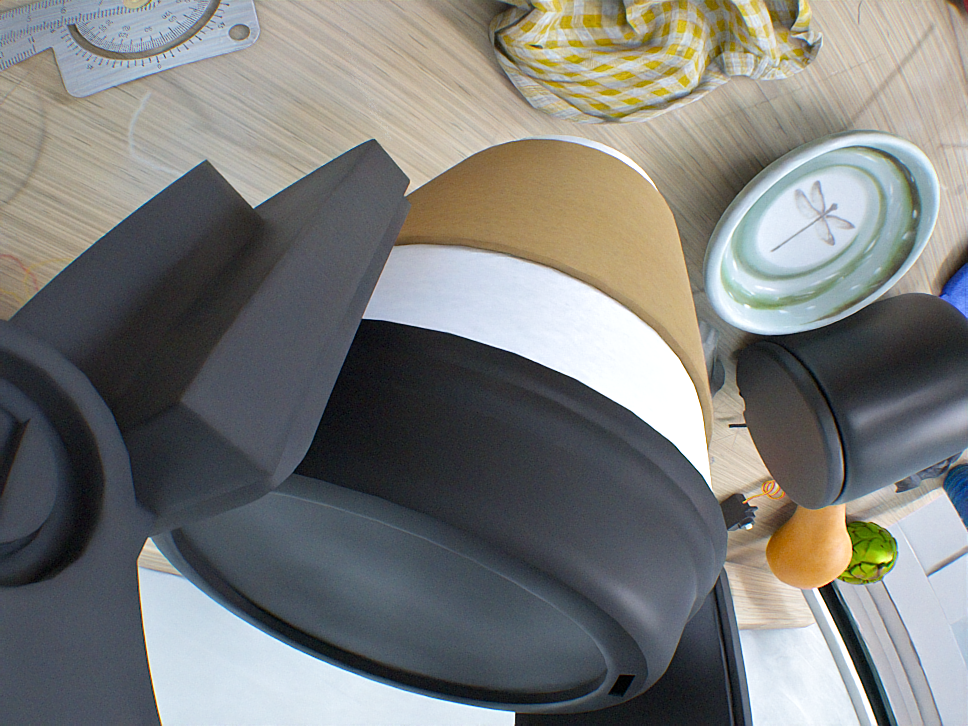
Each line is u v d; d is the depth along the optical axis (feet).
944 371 0.690
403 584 0.193
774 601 1.854
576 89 0.503
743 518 1.290
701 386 0.245
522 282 0.210
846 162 0.609
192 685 0.533
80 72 0.390
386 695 0.704
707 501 0.185
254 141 0.498
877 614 4.493
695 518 0.181
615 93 0.507
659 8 0.455
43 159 0.444
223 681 0.564
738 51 0.497
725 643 0.253
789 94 0.563
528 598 0.174
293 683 0.625
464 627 0.203
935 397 0.687
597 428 0.167
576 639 0.185
